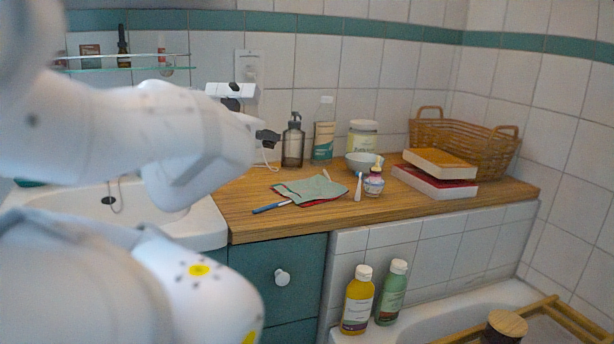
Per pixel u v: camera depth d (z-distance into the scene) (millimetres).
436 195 863
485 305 971
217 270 312
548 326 834
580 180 856
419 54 1132
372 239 808
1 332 150
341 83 1091
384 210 806
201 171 365
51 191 847
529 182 1001
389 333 860
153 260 327
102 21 829
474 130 1127
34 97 224
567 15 806
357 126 1072
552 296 931
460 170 860
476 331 819
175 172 391
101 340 195
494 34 1035
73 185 291
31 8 146
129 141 288
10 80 159
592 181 825
